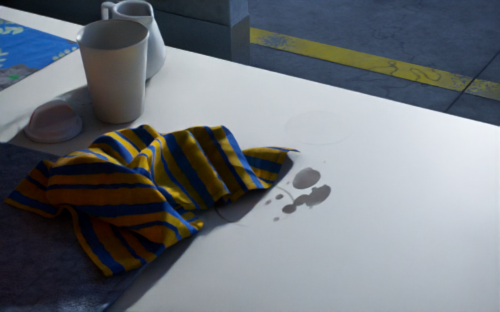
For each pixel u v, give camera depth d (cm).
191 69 137.1
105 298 100.6
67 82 135.0
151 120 127.2
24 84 134.8
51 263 105.0
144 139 119.1
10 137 124.7
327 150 121.2
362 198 113.6
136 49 122.4
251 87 133.1
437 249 106.3
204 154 115.3
